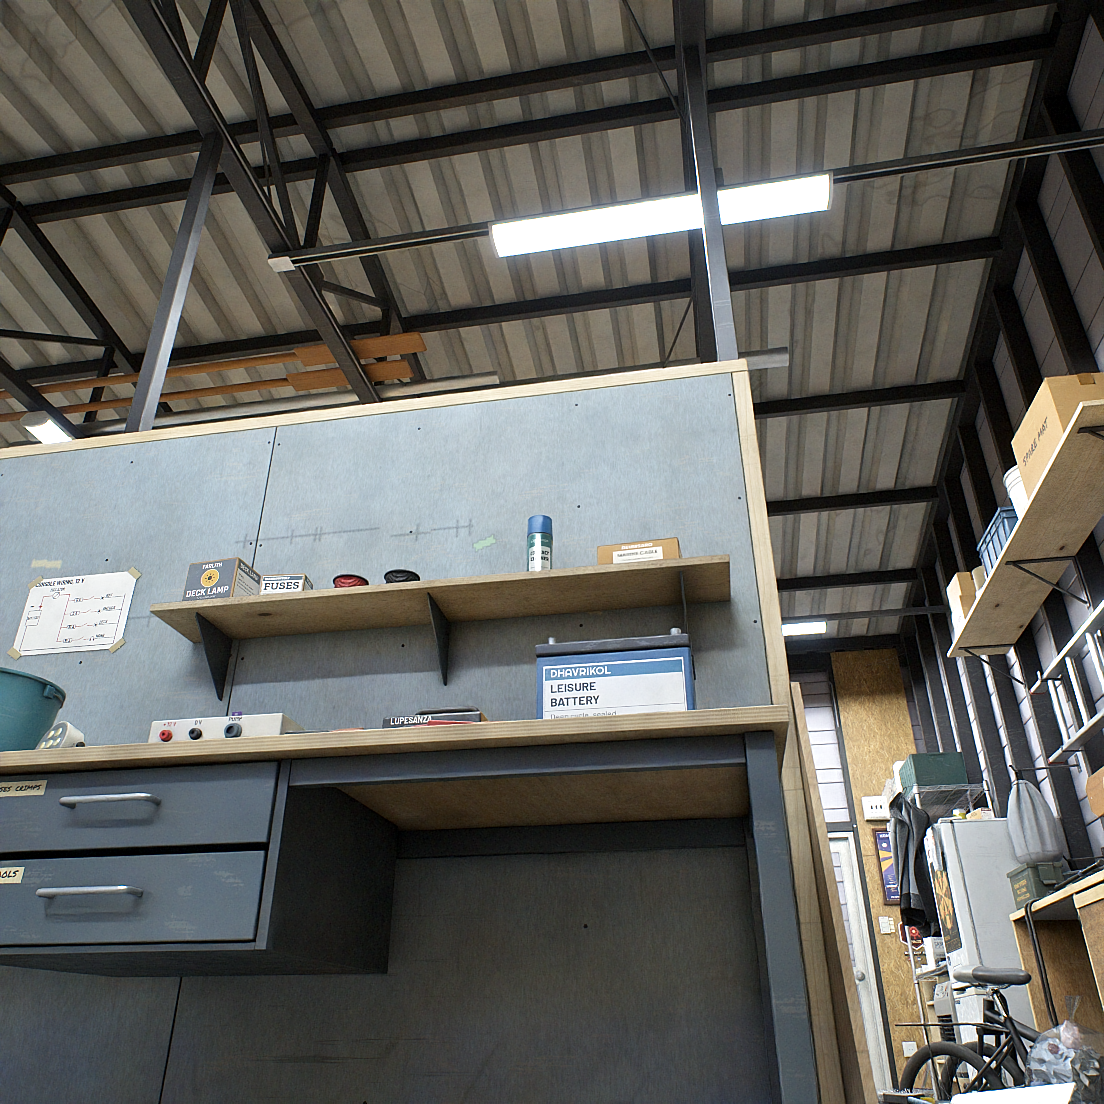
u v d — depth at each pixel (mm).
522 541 2120
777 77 4036
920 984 6820
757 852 1154
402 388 4537
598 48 3905
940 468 6114
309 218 3993
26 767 1386
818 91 3981
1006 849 4493
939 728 6805
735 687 1863
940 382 5476
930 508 6464
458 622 2052
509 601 1954
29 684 1725
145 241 4805
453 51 3942
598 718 1243
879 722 7776
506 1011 1658
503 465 2232
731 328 2332
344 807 1518
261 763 1341
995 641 4929
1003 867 4458
